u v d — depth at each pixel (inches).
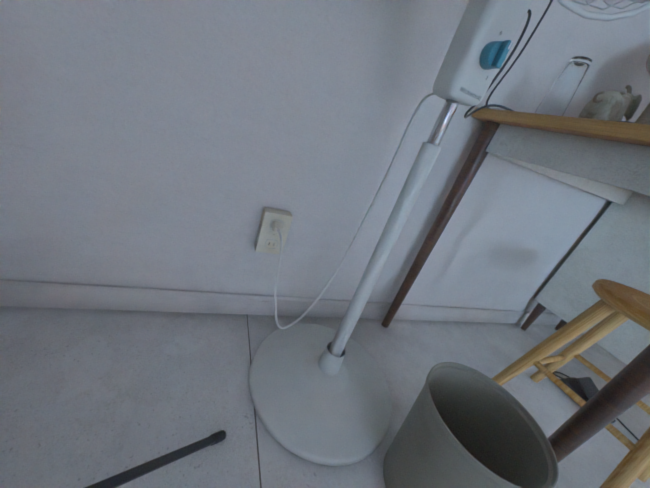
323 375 26.08
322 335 32.43
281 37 21.15
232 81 21.65
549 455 17.28
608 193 38.65
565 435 19.17
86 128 20.55
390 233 20.42
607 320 31.53
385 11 22.22
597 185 37.12
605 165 19.47
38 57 18.04
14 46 17.51
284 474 20.09
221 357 26.95
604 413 17.59
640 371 16.37
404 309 41.31
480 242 39.37
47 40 17.78
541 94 30.13
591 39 28.56
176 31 19.30
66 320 25.38
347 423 23.80
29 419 18.40
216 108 22.25
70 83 19.09
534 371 41.07
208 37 19.94
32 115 19.35
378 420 25.21
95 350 23.78
